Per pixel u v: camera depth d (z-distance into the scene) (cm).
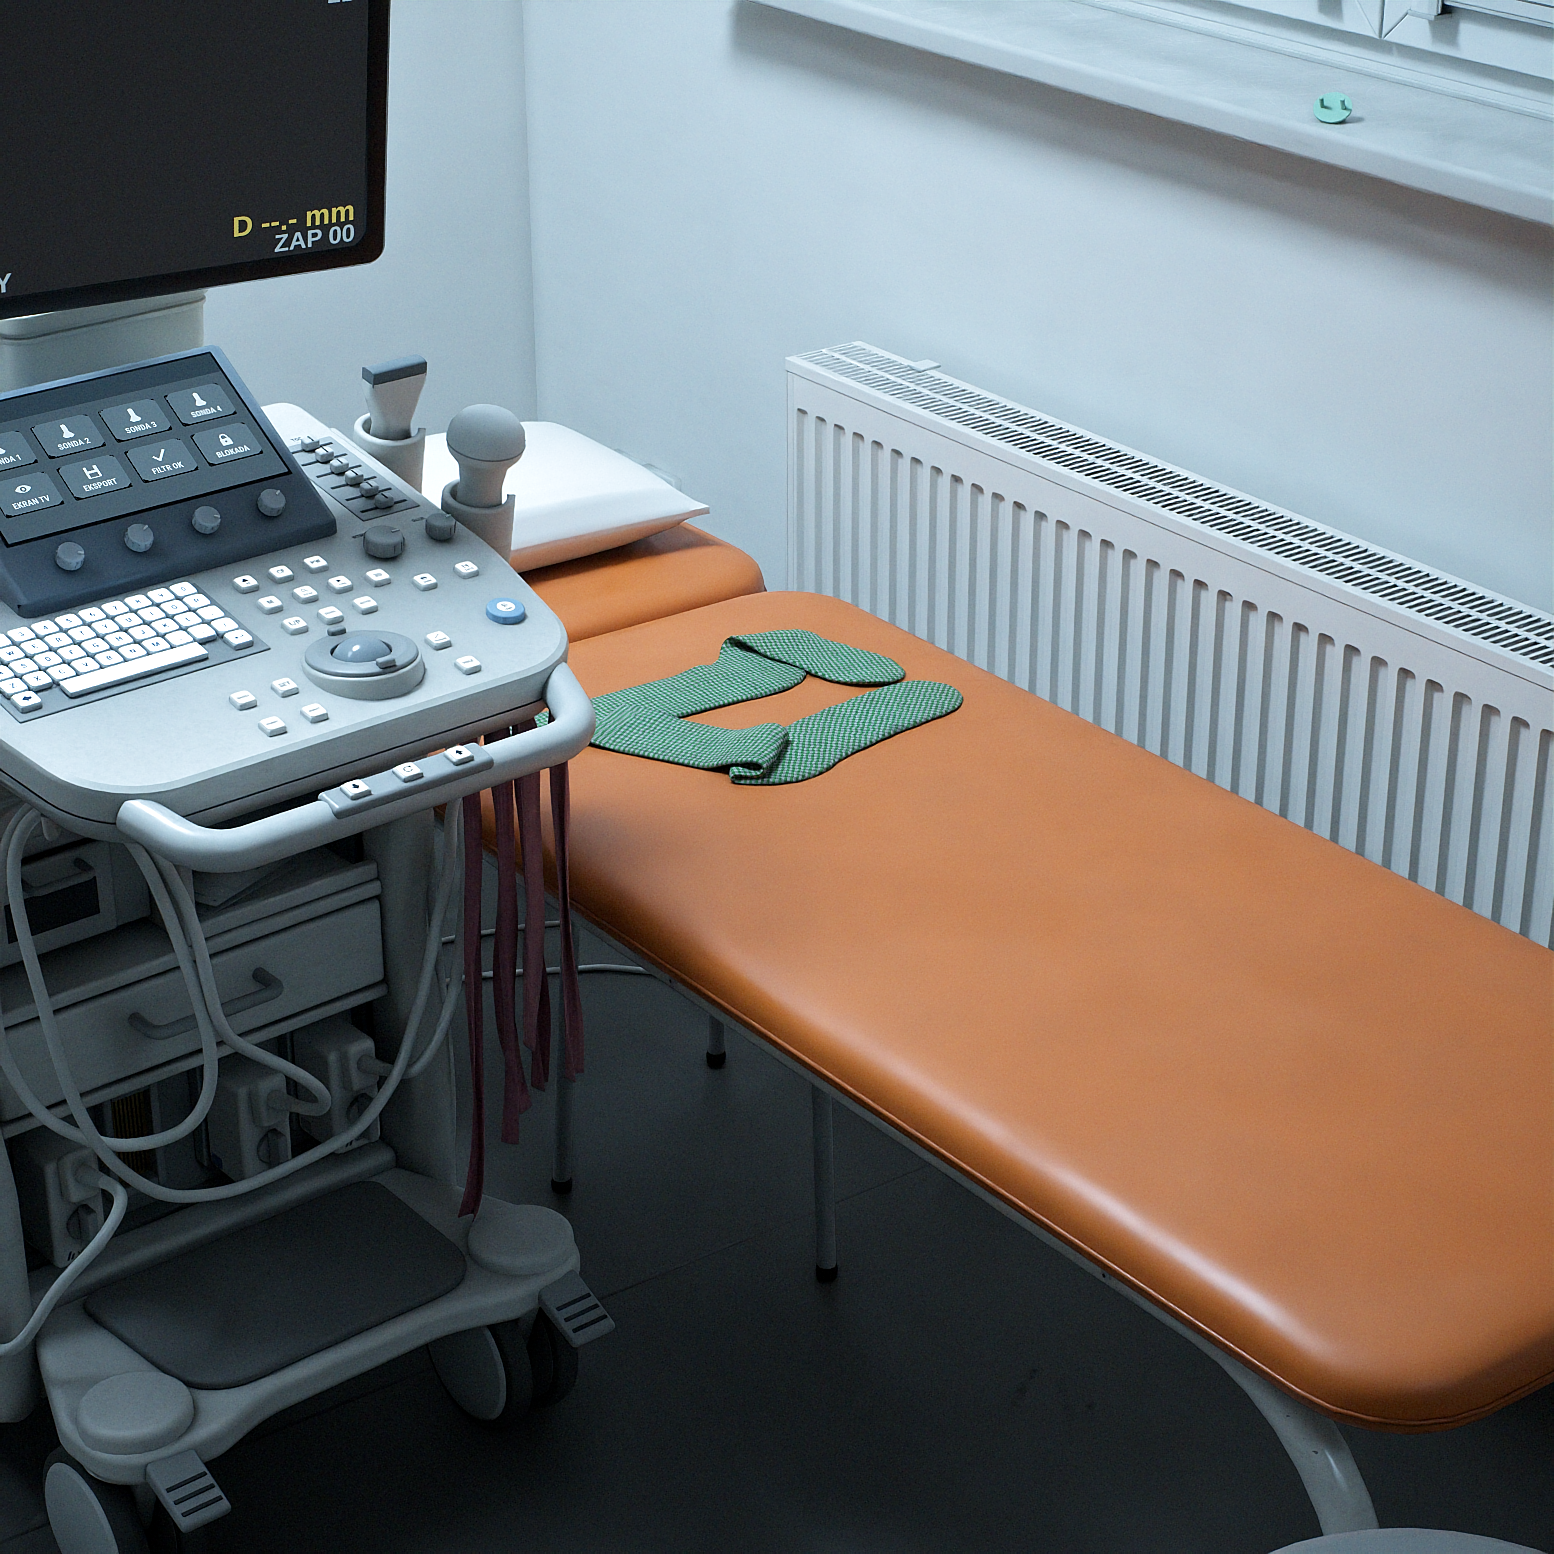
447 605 253.6
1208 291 315.9
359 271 403.0
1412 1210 222.5
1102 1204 225.2
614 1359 298.5
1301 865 270.8
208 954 248.4
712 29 372.2
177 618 245.9
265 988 272.4
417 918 284.5
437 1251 278.6
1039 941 258.6
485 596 255.5
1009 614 332.9
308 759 235.9
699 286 387.9
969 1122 235.4
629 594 326.6
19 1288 265.9
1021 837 275.8
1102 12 332.3
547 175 409.4
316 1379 265.4
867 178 355.6
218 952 273.4
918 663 309.8
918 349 356.1
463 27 400.0
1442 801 288.5
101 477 253.6
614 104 392.7
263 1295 272.6
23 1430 289.0
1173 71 308.1
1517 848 283.5
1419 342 294.9
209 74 245.0
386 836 279.0
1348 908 263.4
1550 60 286.1
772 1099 340.5
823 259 366.1
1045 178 331.4
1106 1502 279.2
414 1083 288.4
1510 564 292.8
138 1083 271.5
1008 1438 287.5
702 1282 309.8
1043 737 294.3
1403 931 259.7
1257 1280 215.7
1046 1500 279.5
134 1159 281.6
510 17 403.5
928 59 341.8
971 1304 306.3
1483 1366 208.5
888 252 356.0
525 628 252.2
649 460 407.0
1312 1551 179.9
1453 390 293.1
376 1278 274.9
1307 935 258.8
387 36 250.5
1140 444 330.0
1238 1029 245.0
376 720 239.1
